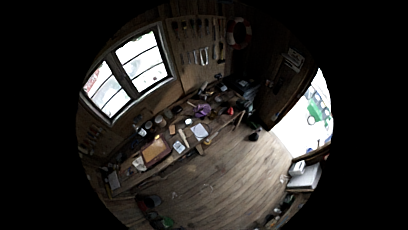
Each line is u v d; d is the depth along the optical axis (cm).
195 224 102.3
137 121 91.5
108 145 75.2
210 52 85.3
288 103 108.3
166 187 144.7
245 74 132.7
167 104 110.4
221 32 66.3
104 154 74.2
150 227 74.9
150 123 98.3
